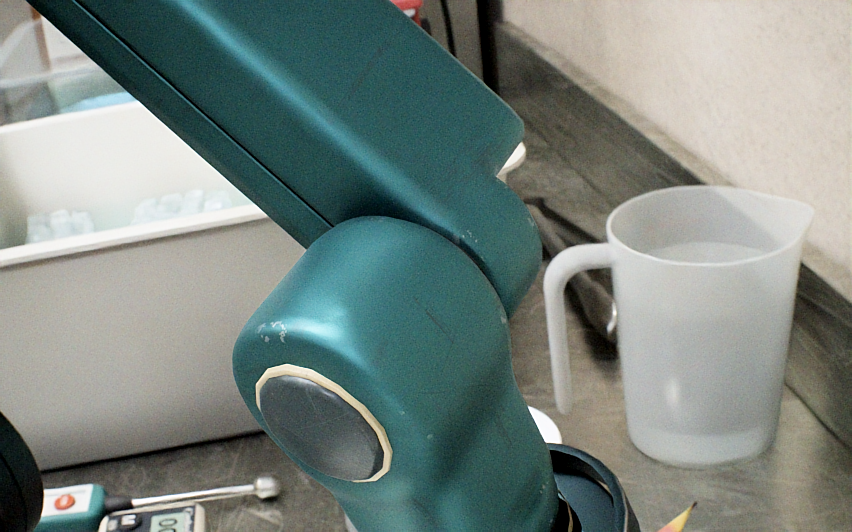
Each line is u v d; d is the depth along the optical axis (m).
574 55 1.210
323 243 0.226
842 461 0.656
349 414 0.204
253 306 0.714
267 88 0.226
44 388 0.706
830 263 0.686
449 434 0.211
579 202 1.087
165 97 0.244
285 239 0.699
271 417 0.217
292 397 0.208
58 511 0.662
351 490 0.226
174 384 0.726
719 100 0.857
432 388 0.205
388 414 0.203
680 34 0.910
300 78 0.228
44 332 0.688
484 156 0.243
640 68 1.018
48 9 0.244
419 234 0.219
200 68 0.232
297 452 0.221
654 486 0.659
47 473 0.734
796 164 0.748
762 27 0.760
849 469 0.648
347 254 0.217
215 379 0.731
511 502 0.232
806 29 0.698
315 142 0.229
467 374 0.214
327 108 0.228
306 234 0.250
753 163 0.817
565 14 1.215
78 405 0.717
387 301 0.207
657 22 0.955
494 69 1.597
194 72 0.234
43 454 0.727
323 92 0.229
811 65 0.701
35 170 0.936
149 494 0.703
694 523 0.622
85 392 0.714
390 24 0.248
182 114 0.244
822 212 0.722
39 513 0.369
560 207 1.080
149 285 0.691
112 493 0.707
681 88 0.930
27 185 0.939
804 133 0.728
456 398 0.211
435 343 0.208
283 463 0.724
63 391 0.710
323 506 0.676
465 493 0.220
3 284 0.668
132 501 0.677
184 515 0.644
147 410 0.730
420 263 0.214
